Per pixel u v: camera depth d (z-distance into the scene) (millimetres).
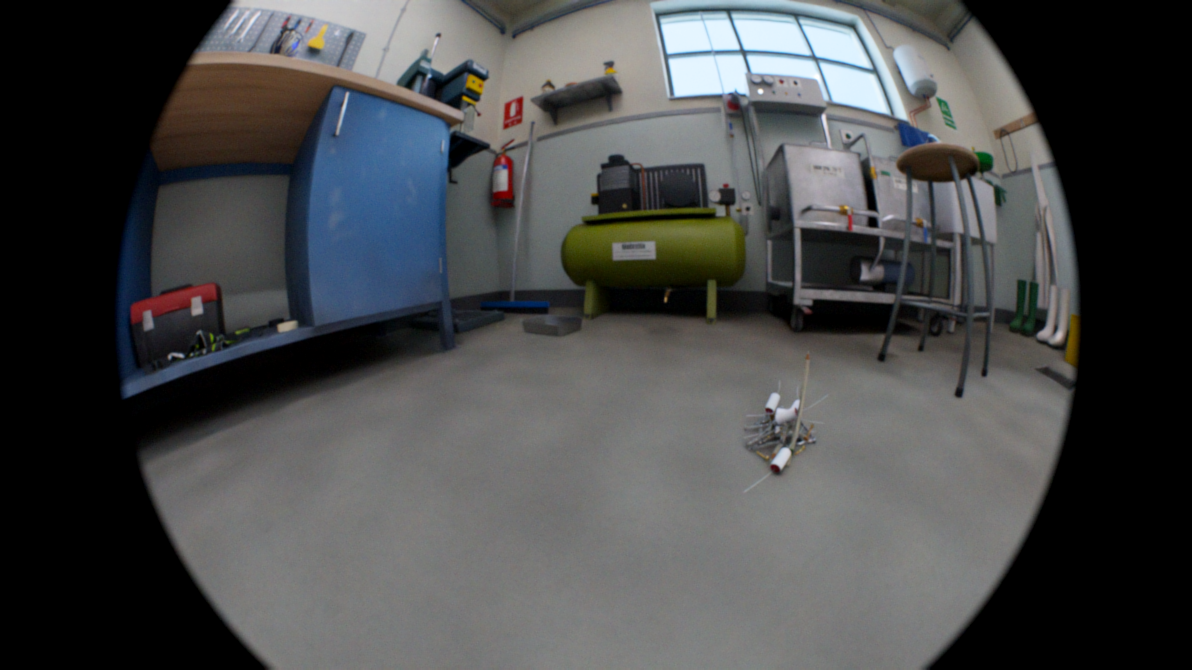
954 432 171
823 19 777
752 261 1415
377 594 107
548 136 1719
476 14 1241
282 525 113
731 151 1327
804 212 869
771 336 924
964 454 118
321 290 463
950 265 514
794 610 97
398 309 723
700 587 152
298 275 494
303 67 206
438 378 653
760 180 1301
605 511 262
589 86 1392
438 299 842
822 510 194
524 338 1067
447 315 903
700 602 137
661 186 1180
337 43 477
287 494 162
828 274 1242
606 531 233
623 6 1266
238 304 450
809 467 269
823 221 861
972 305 218
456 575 160
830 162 786
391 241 654
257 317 545
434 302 857
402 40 838
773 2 854
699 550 194
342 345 968
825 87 1033
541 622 126
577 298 1865
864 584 82
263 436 242
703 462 331
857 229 719
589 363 764
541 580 171
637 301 1716
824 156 792
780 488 250
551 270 1901
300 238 451
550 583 168
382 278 639
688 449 365
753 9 1012
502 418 472
